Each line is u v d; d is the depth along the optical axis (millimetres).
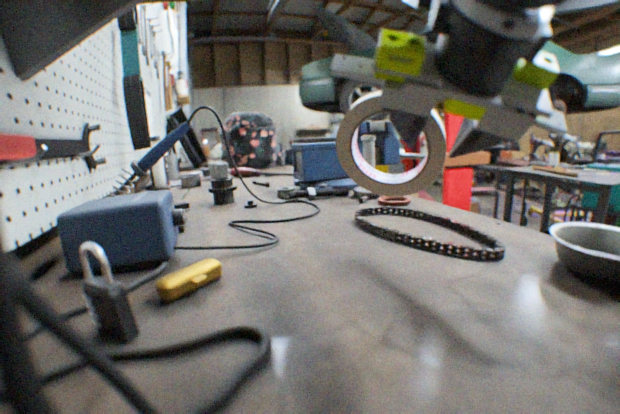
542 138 6981
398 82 204
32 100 258
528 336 156
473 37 135
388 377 146
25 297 62
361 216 432
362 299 231
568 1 2221
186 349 171
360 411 125
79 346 73
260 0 5400
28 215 241
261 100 6790
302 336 189
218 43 6217
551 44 2989
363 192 599
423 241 324
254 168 1296
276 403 133
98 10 250
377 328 192
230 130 1275
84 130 407
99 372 78
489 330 172
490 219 415
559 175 1162
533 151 2489
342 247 346
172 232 332
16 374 58
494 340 161
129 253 284
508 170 1423
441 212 472
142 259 290
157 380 144
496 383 126
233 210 563
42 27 235
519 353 144
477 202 3608
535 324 166
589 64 2843
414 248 329
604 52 3632
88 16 248
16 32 229
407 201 528
